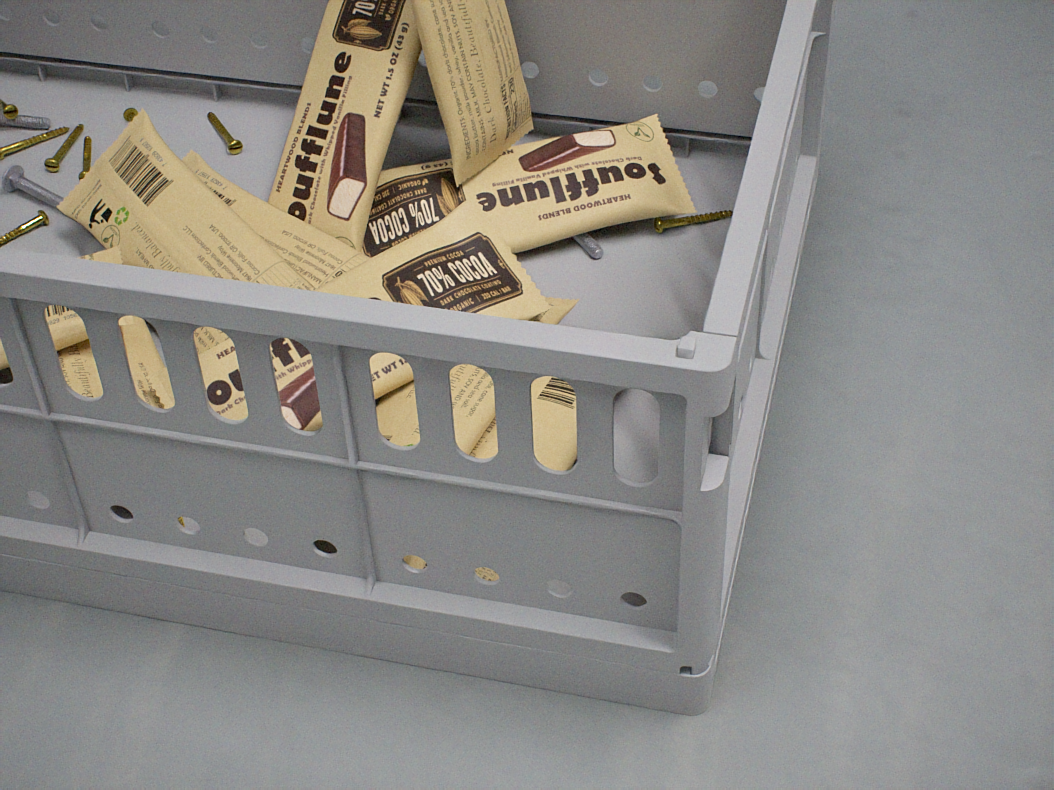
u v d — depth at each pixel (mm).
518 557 602
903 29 942
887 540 683
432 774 613
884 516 692
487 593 621
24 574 669
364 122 785
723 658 645
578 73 835
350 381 561
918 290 788
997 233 815
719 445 551
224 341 717
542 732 624
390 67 781
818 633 651
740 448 686
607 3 804
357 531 614
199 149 878
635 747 618
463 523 597
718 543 565
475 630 622
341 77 793
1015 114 882
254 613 649
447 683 641
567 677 629
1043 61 915
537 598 616
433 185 803
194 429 597
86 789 614
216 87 903
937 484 703
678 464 550
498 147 805
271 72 881
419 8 751
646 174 807
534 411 706
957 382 745
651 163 815
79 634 664
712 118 835
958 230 818
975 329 768
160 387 715
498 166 809
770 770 609
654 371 511
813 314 779
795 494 702
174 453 609
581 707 631
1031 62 915
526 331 521
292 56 871
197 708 637
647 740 620
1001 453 714
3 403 613
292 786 612
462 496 587
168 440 605
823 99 799
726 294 530
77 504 641
